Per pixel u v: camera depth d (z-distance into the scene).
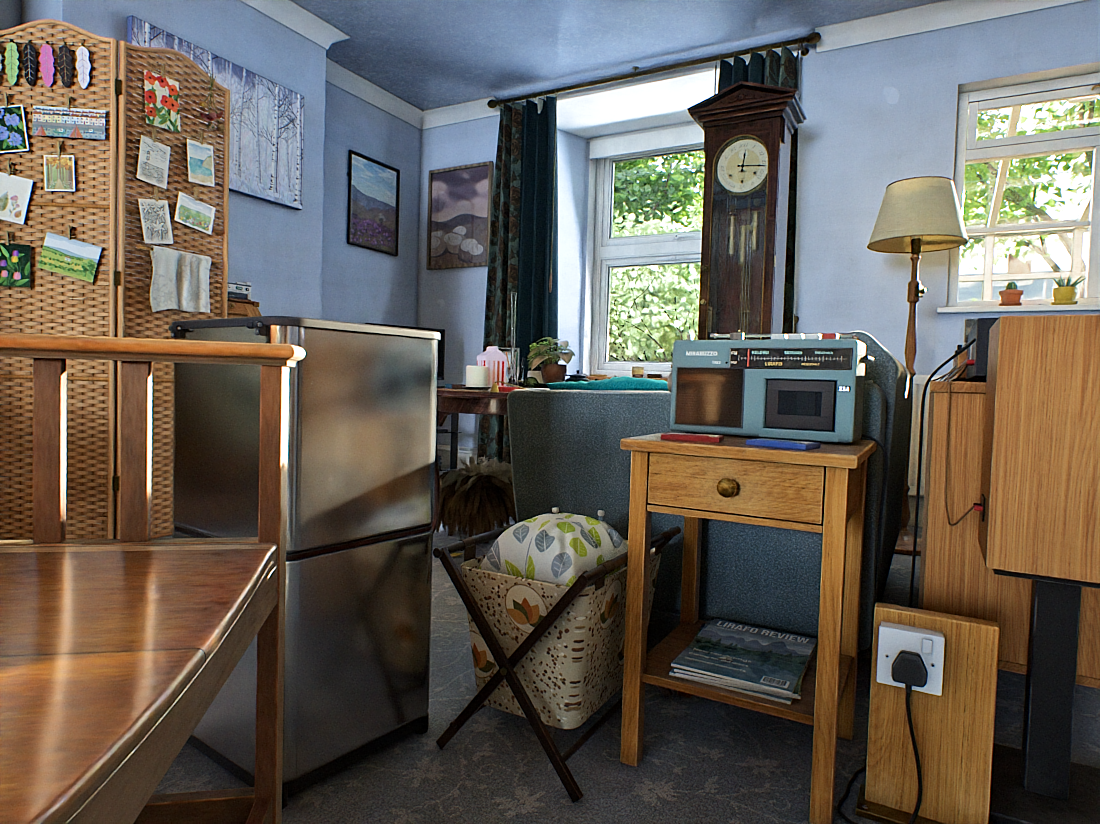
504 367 2.805
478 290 4.782
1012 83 3.338
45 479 0.758
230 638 0.604
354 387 1.119
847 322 3.627
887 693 1.092
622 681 1.335
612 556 1.287
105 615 0.590
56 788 0.334
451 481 2.809
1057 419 1.037
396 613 1.216
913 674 1.025
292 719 1.057
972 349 1.454
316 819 1.036
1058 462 1.038
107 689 0.458
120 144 2.276
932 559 1.362
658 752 1.256
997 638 1.019
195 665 0.511
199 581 0.675
